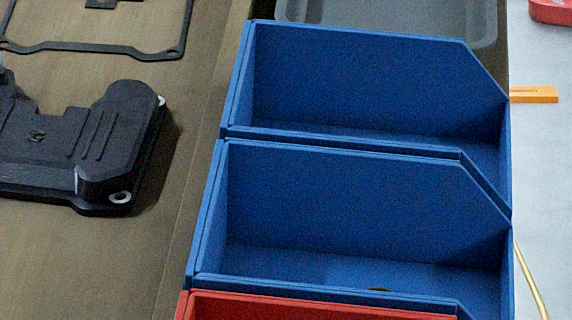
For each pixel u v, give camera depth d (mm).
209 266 728
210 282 686
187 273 688
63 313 764
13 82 891
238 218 797
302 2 1003
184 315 667
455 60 860
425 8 1007
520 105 1737
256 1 989
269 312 678
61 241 809
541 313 1235
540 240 1546
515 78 1780
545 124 1709
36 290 777
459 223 783
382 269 796
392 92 878
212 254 737
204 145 832
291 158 770
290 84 882
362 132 892
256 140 771
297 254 803
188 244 765
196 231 712
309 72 876
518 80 1777
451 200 775
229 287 687
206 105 863
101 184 822
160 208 834
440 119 886
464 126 887
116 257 800
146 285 784
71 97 915
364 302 683
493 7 962
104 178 822
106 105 873
